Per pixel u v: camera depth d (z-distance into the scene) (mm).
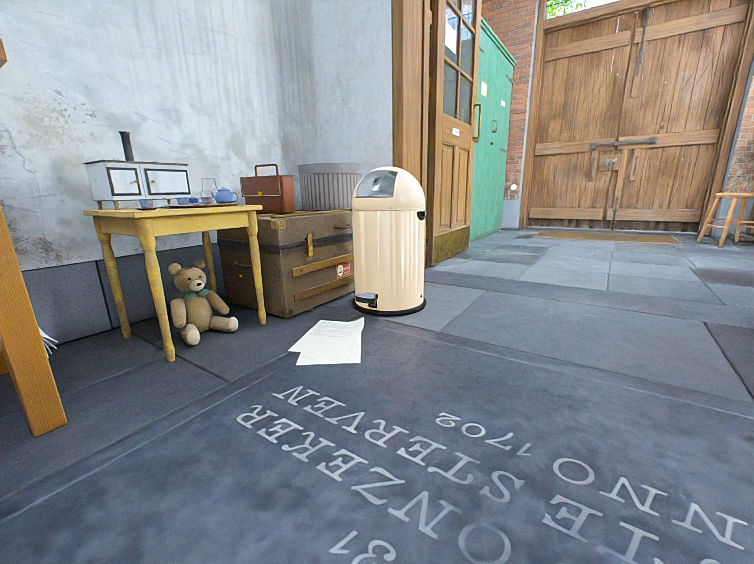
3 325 720
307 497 621
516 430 781
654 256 2635
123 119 1359
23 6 1098
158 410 883
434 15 2028
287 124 2030
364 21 1899
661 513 576
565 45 4015
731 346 1160
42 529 572
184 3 1486
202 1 1546
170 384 1003
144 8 1368
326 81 2133
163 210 1035
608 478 647
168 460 715
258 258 1365
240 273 1588
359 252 1506
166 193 1231
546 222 4580
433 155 2230
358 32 1935
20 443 774
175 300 1283
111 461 715
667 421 799
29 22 1114
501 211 4288
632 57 3727
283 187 1553
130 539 552
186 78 1533
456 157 2554
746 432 758
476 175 3326
